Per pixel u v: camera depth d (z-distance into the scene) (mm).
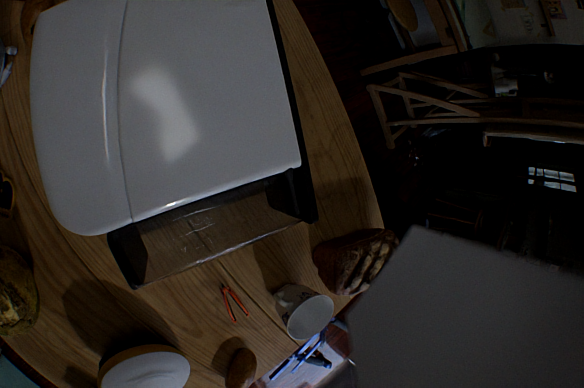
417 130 1837
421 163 1942
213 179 170
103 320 211
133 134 132
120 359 166
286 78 188
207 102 157
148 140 139
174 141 149
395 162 1692
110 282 218
